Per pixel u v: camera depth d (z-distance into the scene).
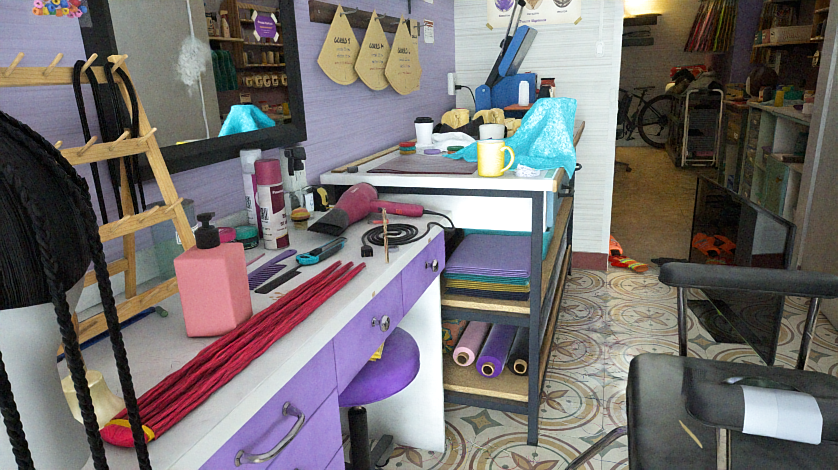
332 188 1.814
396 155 2.011
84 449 0.429
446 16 2.930
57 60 0.740
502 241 1.949
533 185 1.484
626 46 7.405
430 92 2.742
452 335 2.007
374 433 1.808
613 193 5.106
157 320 0.893
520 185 1.496
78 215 0.376
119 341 0.399
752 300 2.196
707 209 2.680
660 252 3.481
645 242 3.685
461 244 1.936
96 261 0.378
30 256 0.331
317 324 0.855
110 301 0.390
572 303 2.791
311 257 1.120
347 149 1.902
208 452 0.605
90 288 0.953
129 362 0.763
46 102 0.878
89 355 0.787
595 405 1.951
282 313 0.861
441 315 1.726
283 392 0.786
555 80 2.998
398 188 1.648
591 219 3.151
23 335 0.349
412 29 2.348
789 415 0.750
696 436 1.009
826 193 2.586
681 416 1.070
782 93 3.650
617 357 2.262
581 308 2.729
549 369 2.194
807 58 4.373
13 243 0.323
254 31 1.344
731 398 0.783
